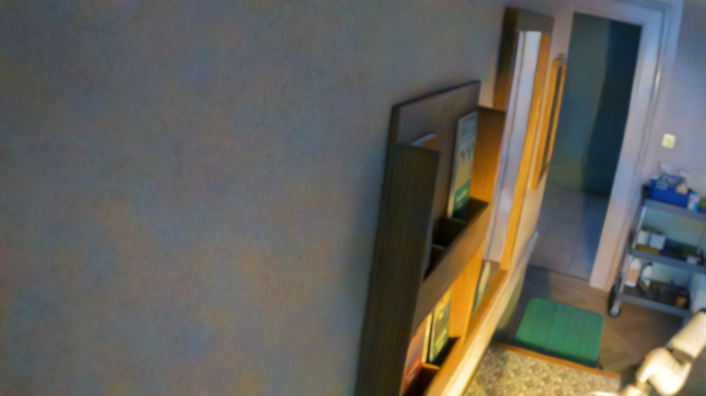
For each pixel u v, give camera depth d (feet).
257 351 1.609
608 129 21.808
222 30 1.149
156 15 0.969
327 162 1.738
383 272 2.270
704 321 3.774
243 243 1.421
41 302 0.872
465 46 2.823
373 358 2.394
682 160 12.888
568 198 21.767
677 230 13.335
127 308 1.080
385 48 1.928
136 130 1.001
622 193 13.752
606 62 21.118
